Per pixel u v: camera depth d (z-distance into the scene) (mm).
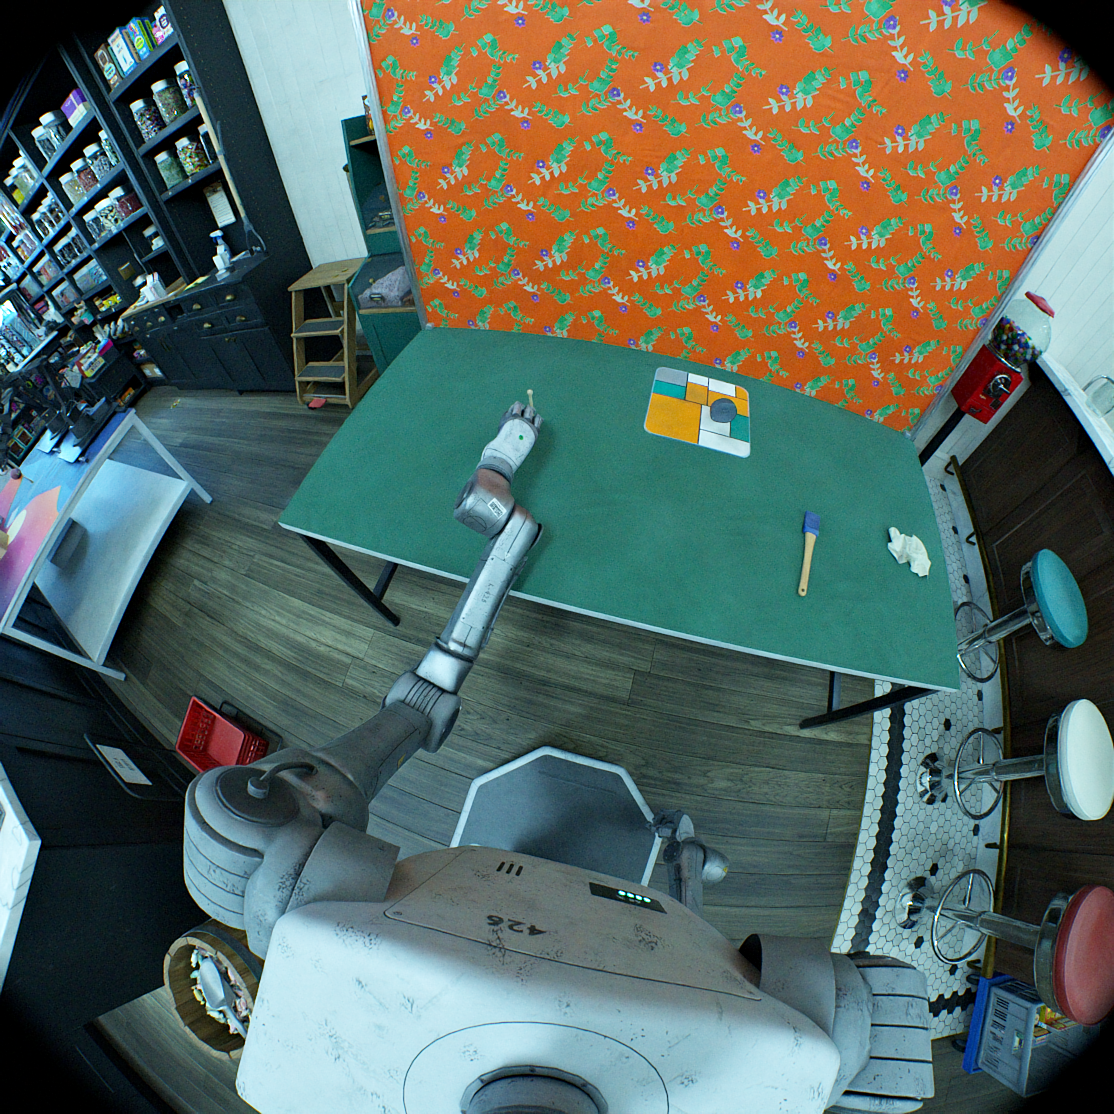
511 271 937
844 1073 76
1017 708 956
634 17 314
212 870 145
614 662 1388
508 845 893
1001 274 434
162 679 1294
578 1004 107
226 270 1348
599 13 317
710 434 901
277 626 1444
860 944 792
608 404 951
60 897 268
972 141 268
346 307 1583
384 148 616
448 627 633
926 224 456
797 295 761
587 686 1350
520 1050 92
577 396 966
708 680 1346
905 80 247
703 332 954
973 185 331
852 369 863
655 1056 88
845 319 755
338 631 1440
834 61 277
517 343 1087
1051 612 644
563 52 401
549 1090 75
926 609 682
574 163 636
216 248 1502
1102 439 584
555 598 719
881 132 350
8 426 737
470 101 518
